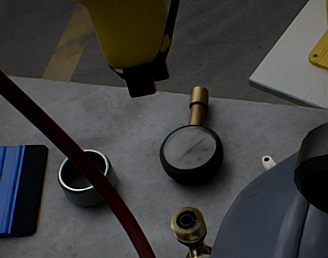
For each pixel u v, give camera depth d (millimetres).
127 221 732
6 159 846
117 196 725
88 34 2202
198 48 2118
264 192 512
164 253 766
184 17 2185
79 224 797
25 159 843
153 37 624
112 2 603
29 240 796
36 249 789
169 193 802
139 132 847
